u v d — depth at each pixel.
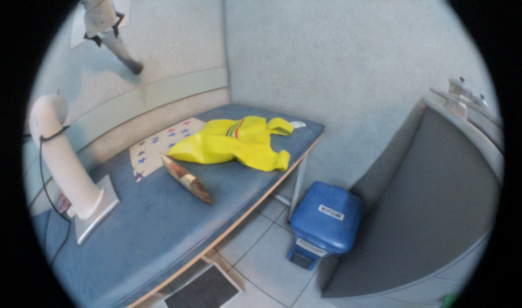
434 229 0.100
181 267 0.164
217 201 0.245
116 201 0.207
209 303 0.370
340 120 0.513
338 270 0.477
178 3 0.335
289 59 0.512
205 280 0.463
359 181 0.571
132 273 0.108
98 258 0.094
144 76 0.425
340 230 0.437
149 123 0.533
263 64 0.600
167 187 0.270
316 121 0.587
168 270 0.143
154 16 0.299
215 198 0.251
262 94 0.700
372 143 0.461
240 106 0.742
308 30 0.393
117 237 0.149
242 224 0.900
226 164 0.334
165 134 0.500
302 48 0.452
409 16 0.123
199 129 0.511
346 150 0.554
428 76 0.197
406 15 0.129
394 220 0.276
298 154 0.380
